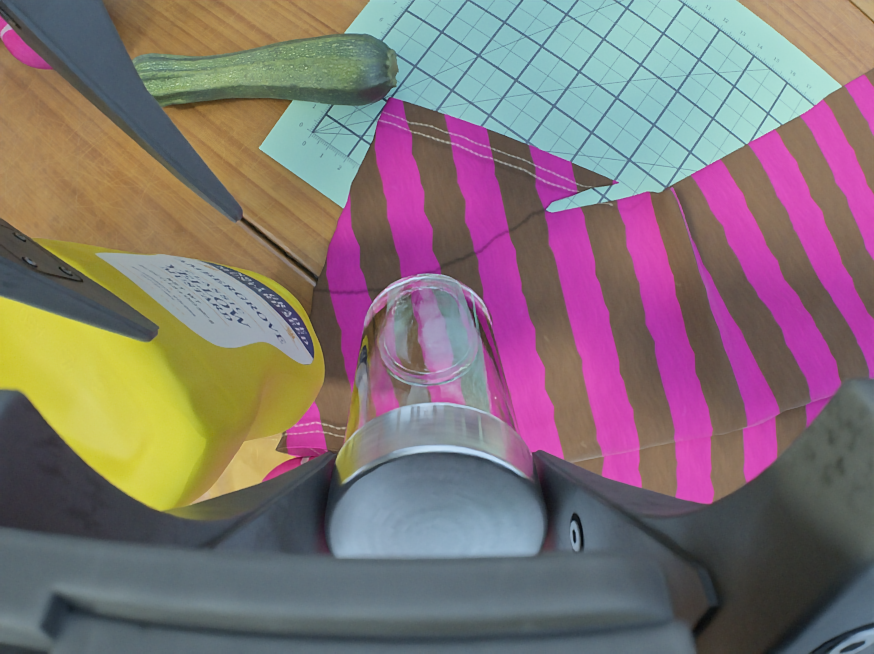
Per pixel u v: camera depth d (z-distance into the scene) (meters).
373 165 0.319
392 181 0.319
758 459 0.312
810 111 0.303
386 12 0.318
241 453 0.335
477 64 0.316
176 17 0.328
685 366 0.308
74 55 0.082
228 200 0.122
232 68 0.297
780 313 0.300
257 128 0.327
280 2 0.324
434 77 0.318
